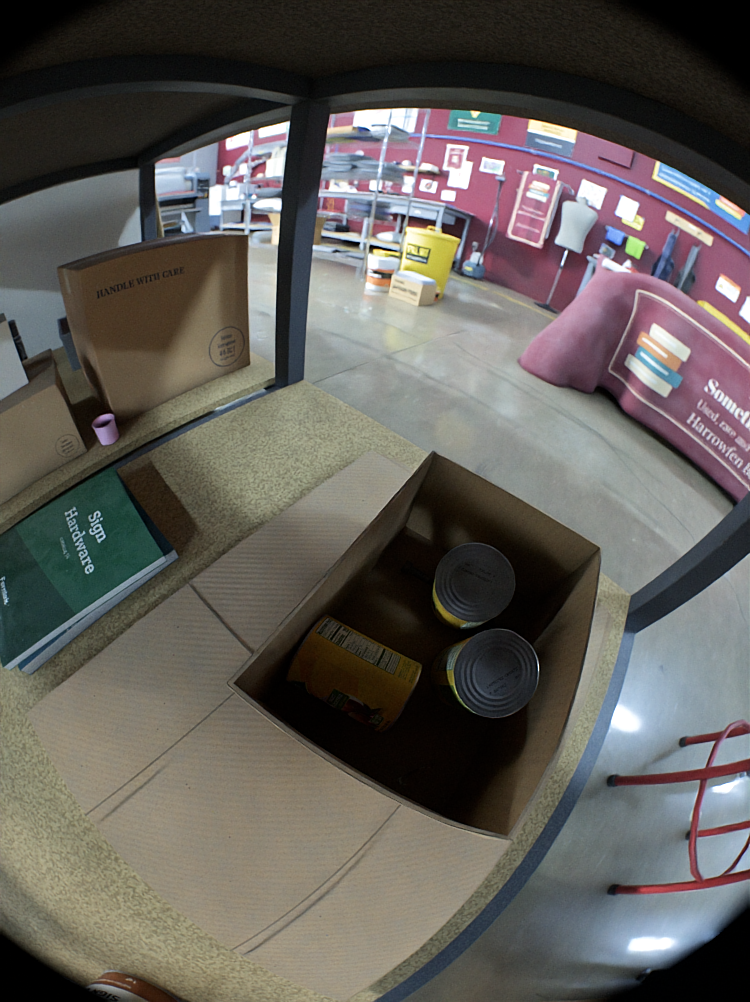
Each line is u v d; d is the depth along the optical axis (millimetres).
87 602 304
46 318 837
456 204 3425
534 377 1524
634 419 1495
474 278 3648
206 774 224
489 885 170
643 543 829
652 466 1174
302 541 423
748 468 986
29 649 244
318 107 297
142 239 829
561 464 1027
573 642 242
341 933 118
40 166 298
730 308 1829
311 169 395
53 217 590
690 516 981
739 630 611
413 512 432
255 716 274
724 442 1058
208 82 170
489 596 278
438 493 388
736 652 554
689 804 275
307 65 196
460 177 3110
